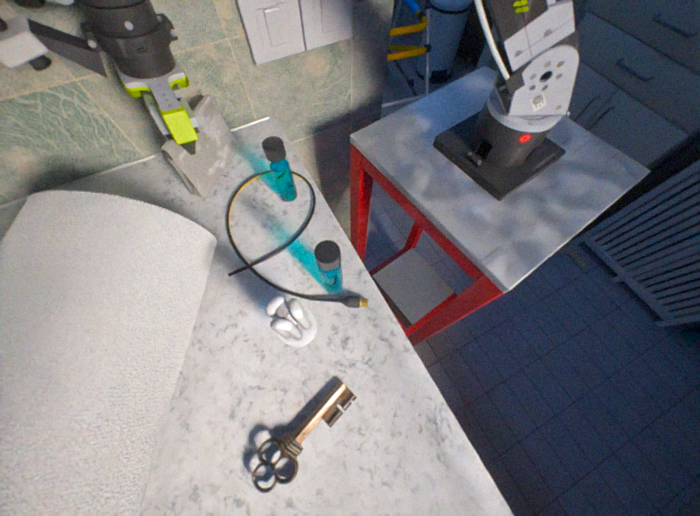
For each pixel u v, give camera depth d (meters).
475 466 0.283
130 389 0.248
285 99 0.500
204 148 0.401
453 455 0.287
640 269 1.190
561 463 1.016
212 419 0.301
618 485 0.989
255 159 0.464
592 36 0.990
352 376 0.320
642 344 1.197
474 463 0.284
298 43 0.424
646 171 0.406
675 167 1.195
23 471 0.193
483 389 1.122
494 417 1.080
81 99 0.367
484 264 0.342
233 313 0.351
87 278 0.247
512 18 0.240
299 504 0.270
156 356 0.272
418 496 0.273
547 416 1.081
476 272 0.366
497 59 0.266
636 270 1.206
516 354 1.180
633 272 1.220
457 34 1.737
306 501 0.271
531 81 0.291
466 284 1.317
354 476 0.280
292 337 0.274
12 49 0.224
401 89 1.941
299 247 0.392
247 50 0.409
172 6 0.335
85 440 0.217
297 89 0.495
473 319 1.245
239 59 0.414
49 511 0.197
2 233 0.402
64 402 0.214
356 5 0.429
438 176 0.402
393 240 1.420
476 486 0.276
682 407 1.094
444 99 0.476
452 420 0.301
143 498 0.258
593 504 0.966
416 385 0.316
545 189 0.392
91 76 0.353
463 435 0.295
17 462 0.194
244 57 0.415
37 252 0.255
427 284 0.977
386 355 0.330
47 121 0.369
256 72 0.440
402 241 1.417
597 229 1.279
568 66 0.278
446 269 1.350
